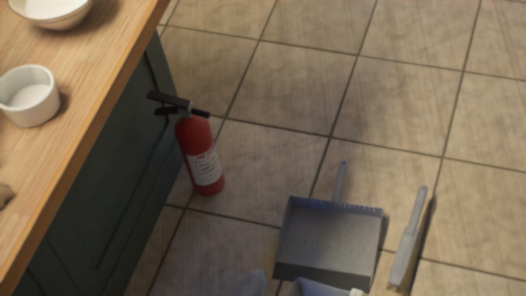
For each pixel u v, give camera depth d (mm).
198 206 2299
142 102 2104
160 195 2272
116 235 2074
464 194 2244
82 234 1926
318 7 2720
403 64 2540
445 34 2598
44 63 1397
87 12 1419
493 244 2148
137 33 1419
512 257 2122
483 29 2596
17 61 1406
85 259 1943
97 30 1433
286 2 2747
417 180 2285
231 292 2134
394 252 2161
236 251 2204
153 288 2160
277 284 2136
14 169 1270
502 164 2293
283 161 2364
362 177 2306
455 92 2457
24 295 1738
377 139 2380
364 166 2328
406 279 2089
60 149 1285
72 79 1370
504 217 2192
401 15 2664
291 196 2234
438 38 2591
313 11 2711
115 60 1387
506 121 2378
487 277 2095
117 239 2083
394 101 2457
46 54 1410
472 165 2298
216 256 2200
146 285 2169
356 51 2589
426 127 2390
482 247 2146
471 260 2126
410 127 2395
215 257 2198
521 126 2363
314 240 2196
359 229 2204
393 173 2306
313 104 2479
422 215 2218
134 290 2164
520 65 2497
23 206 1227
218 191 2309
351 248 2172
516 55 2521
